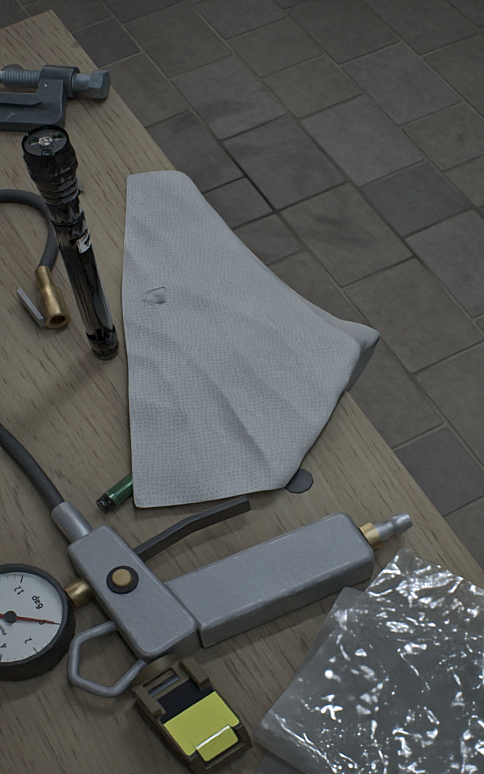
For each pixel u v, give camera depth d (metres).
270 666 0.592
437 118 1.983
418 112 1.994
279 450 0.642
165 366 0.675
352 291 1.797
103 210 0.760
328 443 0.659
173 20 2.160
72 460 0.662
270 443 0.645
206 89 2.052
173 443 0.651
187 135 1.994
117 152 0.788
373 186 1.909
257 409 0.657
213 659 0.595
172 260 0.727
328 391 0.663
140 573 0.596
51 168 0.560
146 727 0.578
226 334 0.686
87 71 0.833
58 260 0.740
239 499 0.622
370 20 2.129
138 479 0.641
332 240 1.852
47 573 0.600
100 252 0.742
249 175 1.937
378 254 1.832
